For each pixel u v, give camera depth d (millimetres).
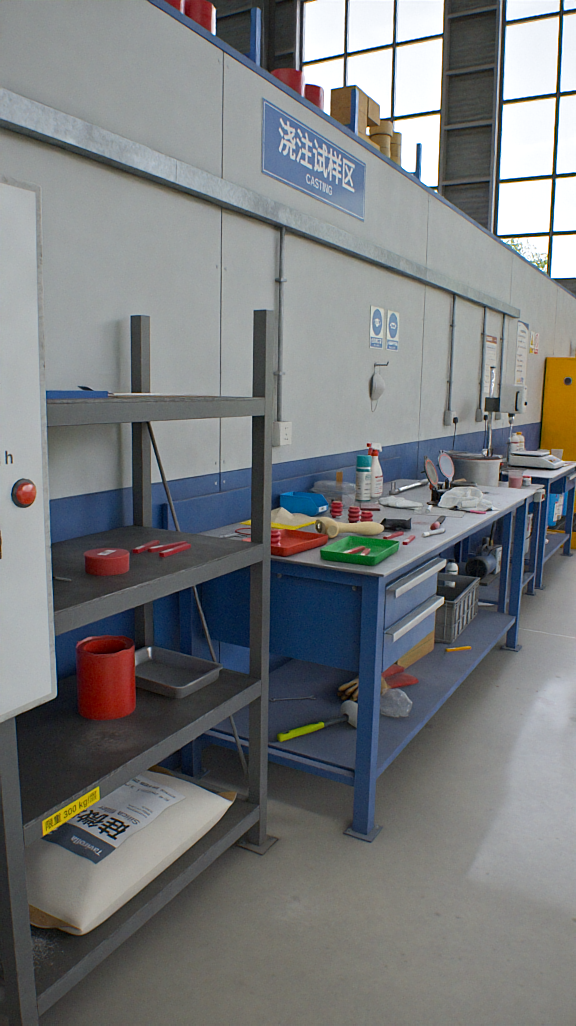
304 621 2230
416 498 3331
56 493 1945
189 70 2222
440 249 4335
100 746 1617
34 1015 1372
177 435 2366
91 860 1628
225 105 2398
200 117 2294
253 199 2511
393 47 14587
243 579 2321
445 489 3233
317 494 2890
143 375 2082
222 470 2605
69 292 1910
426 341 4274
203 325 2424
